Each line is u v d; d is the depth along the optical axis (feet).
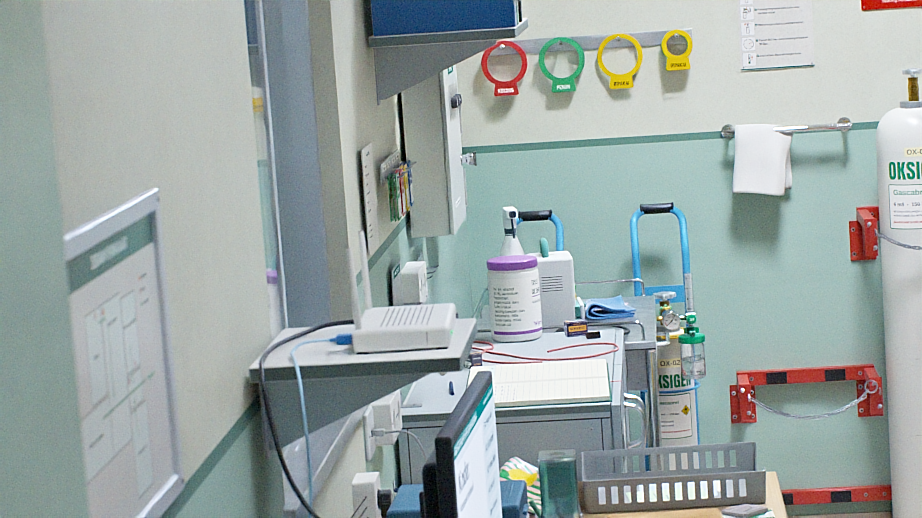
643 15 22.030
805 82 22.004
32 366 5.073
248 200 10.581
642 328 18.386
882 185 21.444
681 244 21.739
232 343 9.990
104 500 7.521
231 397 9.895
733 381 22.457
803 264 22.247
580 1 22.056
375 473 13.614
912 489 21.657
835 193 22.129
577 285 22.440
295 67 13.680
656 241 22.323
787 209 22.185
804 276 22.263
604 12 22.054
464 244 22.047
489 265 17.985
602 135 22.219
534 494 14.757
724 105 22.092
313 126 13.721
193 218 9.309
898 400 21.626
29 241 5.107
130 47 8.358
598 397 15.485
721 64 22.040
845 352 22.336
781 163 21.853
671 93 22.114
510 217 20.211
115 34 8.135
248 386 10.310
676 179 22.224
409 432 14.189
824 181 22.121
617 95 22.155
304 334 10.808
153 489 8.236
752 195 22.191
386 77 15.470
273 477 10.813
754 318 22.356
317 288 13.856
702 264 22.320
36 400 5.089
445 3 15.165
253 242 10.648
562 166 22.289
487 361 17.201
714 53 22.030
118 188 8.045
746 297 22.333
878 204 22.113
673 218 22.279
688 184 22.222
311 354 10.374
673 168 22.212
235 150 10.327
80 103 7.581
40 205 5.215
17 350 4.963
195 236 9.329
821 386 22.400
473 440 11.525
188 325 9.091
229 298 9.981
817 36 21.935
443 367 10.098
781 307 22.321
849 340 22.317
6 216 4.938
